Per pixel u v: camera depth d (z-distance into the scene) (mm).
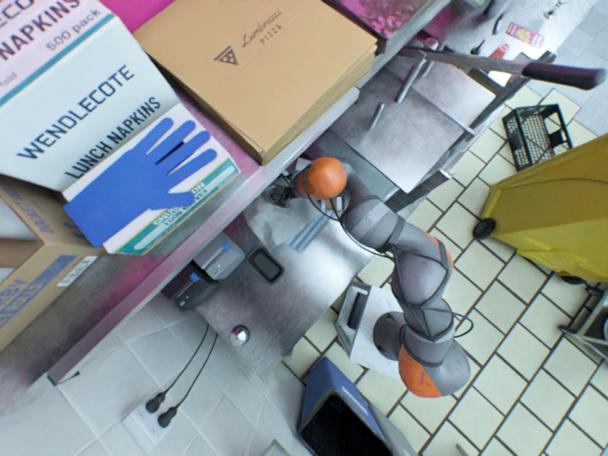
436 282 556
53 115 280
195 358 1071
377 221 609
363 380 1763
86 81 283
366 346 1140
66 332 351
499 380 1759
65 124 295
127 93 327
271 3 402
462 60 565
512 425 1703
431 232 1974
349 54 382
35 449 478
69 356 345
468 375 730
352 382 1761
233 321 995
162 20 397
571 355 1790
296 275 1031
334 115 419
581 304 1861
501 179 2062
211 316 1000
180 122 344
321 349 1805
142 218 317
